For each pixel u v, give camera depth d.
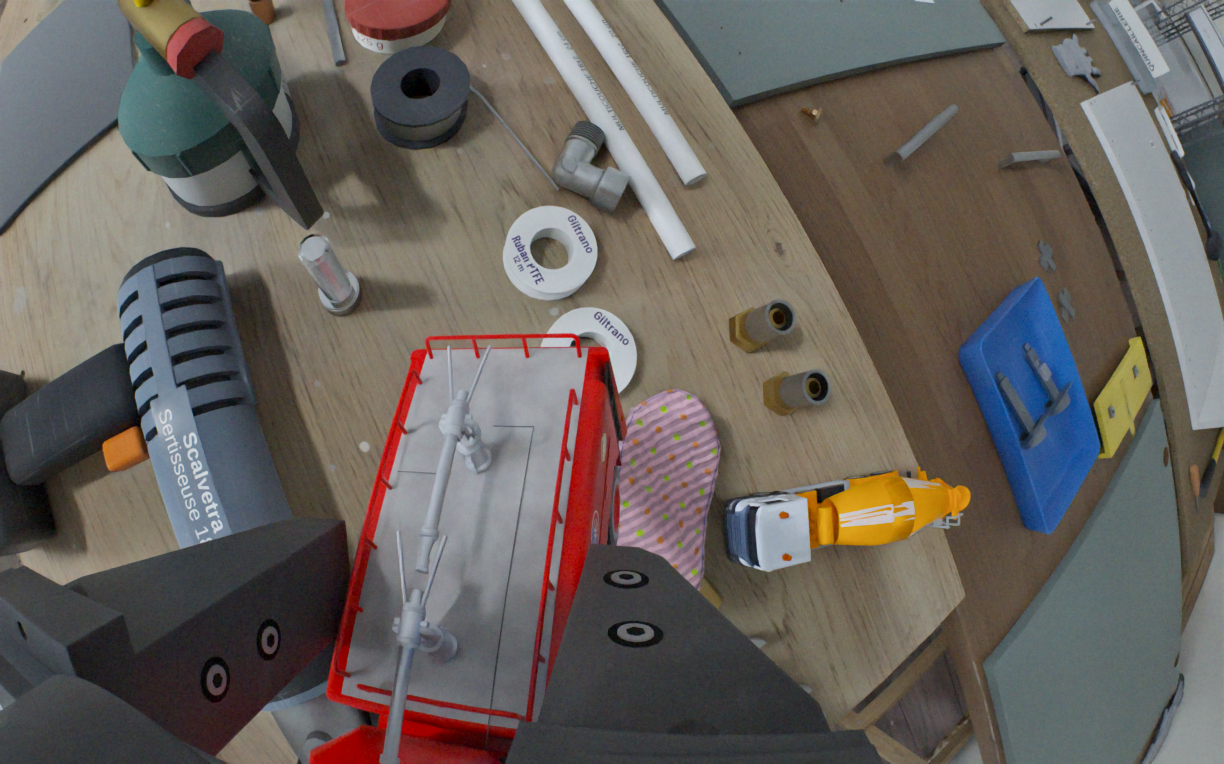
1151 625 0.636
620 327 0.331
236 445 0.234
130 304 0.213
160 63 0.172
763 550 0.305
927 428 0.510
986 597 0.521
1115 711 0.595
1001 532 0.533
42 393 0.199
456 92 0.302
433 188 0.324
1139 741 0.641
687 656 0.077
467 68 0.305
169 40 0.148
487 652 0.111
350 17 0.286
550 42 0.339
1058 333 0.548
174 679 0.062
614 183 0.326
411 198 0.320
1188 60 1.232
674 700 0.066
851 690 0.371
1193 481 0.767
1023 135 0.628
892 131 0.540
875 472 0.385
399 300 0.314
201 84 0.174
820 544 0.321
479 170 0.333
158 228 0.272
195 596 0.076
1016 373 0.554
